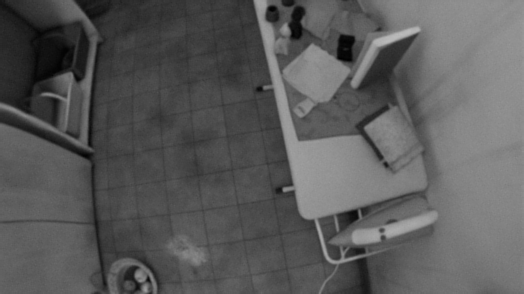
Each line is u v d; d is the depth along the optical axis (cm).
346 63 79.9
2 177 86.4
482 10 43.5
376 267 122.8
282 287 141.9
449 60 55.7
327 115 75.2
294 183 71.0
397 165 70.7
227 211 154.3
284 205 154.9
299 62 77.5
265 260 146.4
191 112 171.0
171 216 153.4
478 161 51.6
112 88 177.4
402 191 69.2
